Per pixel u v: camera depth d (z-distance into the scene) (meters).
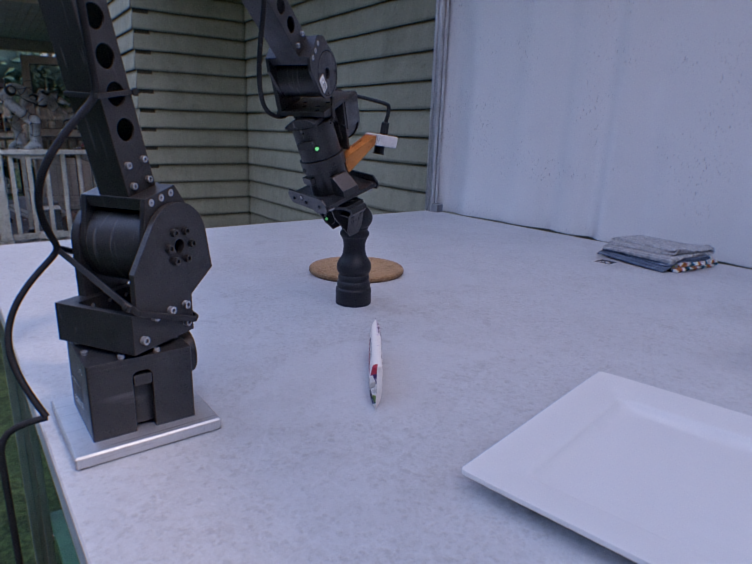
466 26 1.735
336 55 2.870
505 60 1.633
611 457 0.460
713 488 0.423
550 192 1.587
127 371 0.456
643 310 0.878
